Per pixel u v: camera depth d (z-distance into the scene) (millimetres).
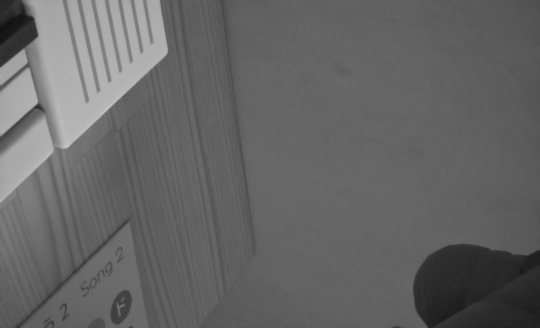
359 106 619
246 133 682
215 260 694
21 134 415
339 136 641
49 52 411
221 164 669
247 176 707
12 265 503
